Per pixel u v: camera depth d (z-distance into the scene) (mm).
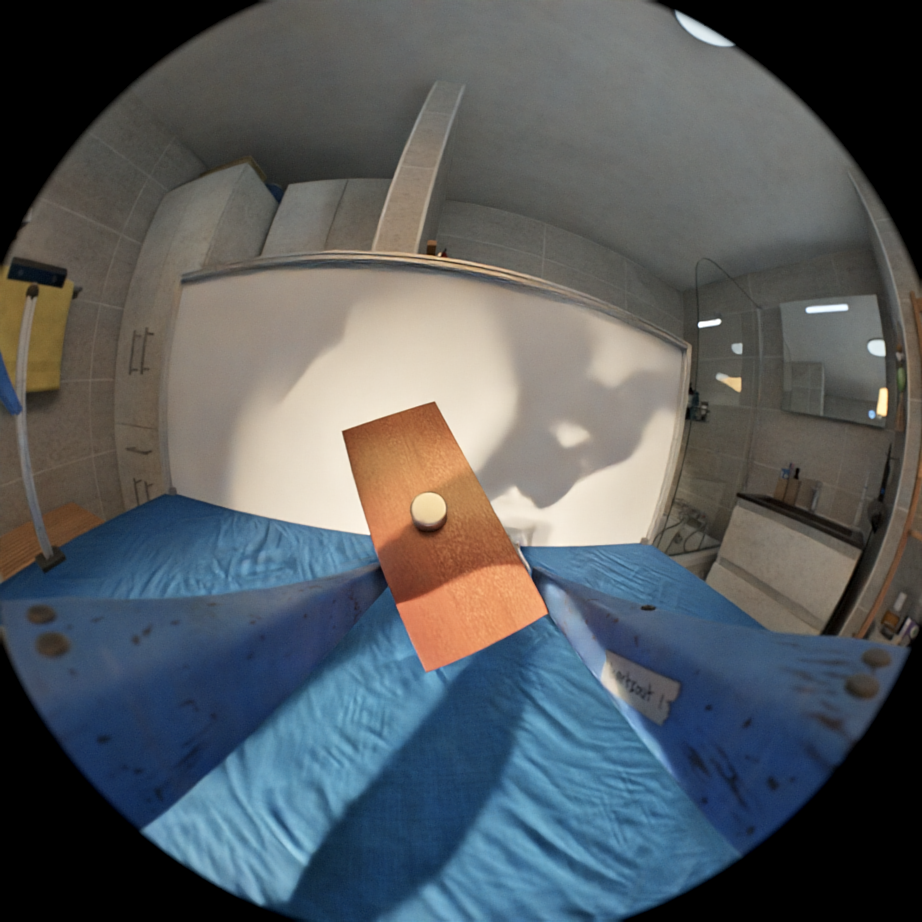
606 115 347
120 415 517
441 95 349
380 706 188
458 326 482
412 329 473
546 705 203
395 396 495
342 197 719
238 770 67
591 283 1270
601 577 471
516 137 581
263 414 468
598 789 93
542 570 100
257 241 712
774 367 738
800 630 281
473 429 525
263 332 433
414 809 86
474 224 1129
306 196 689
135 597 164
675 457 583
